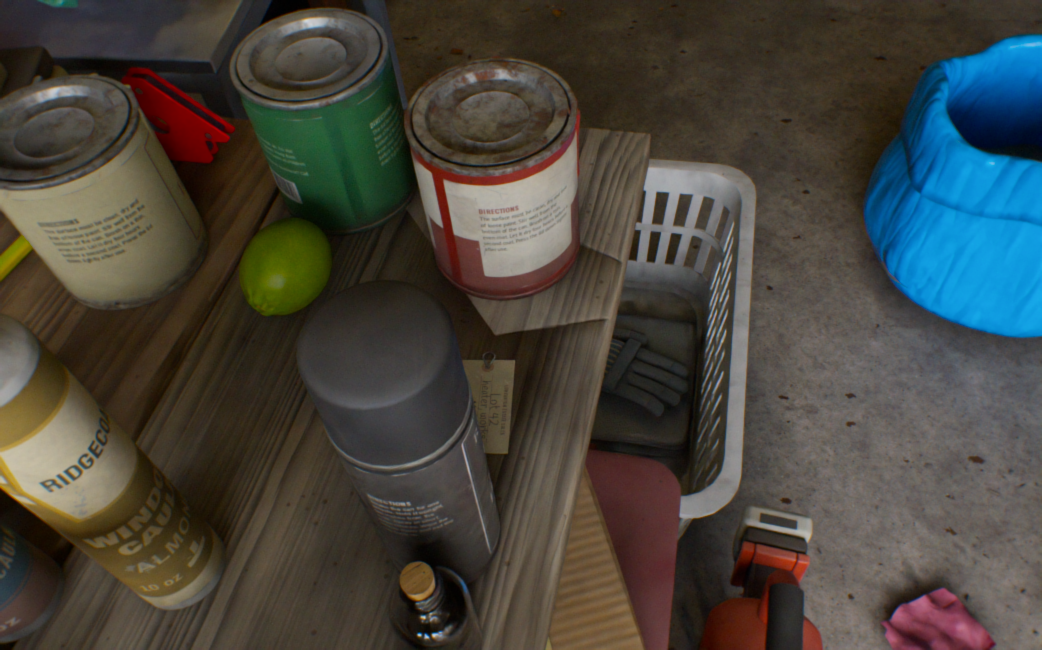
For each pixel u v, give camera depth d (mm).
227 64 854
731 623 936
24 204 536
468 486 399
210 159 707
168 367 592
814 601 1155
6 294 639
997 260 1229
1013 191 1128
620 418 1305
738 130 1738
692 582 1184
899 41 1862
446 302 600
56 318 621
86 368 591
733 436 1024
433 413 338
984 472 1248
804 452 1289
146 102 669
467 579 470
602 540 609
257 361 582
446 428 353
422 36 2032
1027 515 1205
